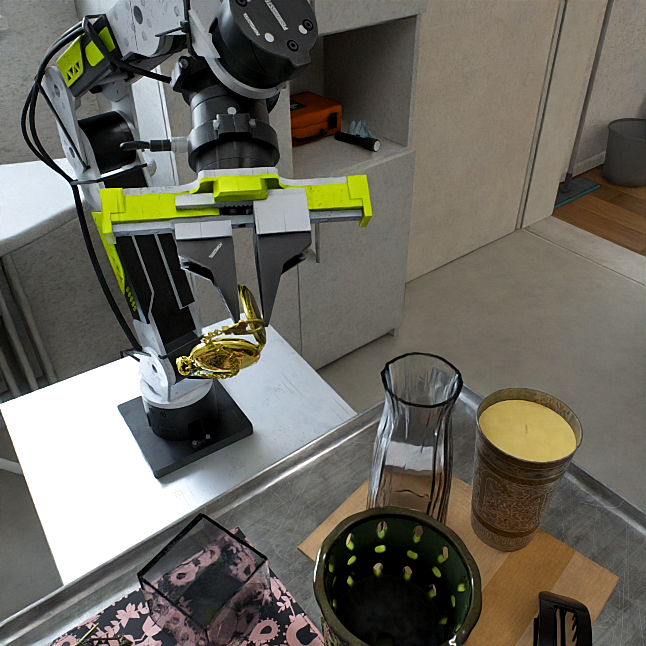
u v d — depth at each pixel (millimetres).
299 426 869
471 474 702
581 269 2572
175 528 637
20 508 1683
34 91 631
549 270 2569
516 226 2833
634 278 2511
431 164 2247
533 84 2388
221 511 666
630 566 611
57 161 1309
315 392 922
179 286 737
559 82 2484
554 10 2256
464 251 2645
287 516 662
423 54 1972
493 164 2476
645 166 3085
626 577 602
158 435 835
